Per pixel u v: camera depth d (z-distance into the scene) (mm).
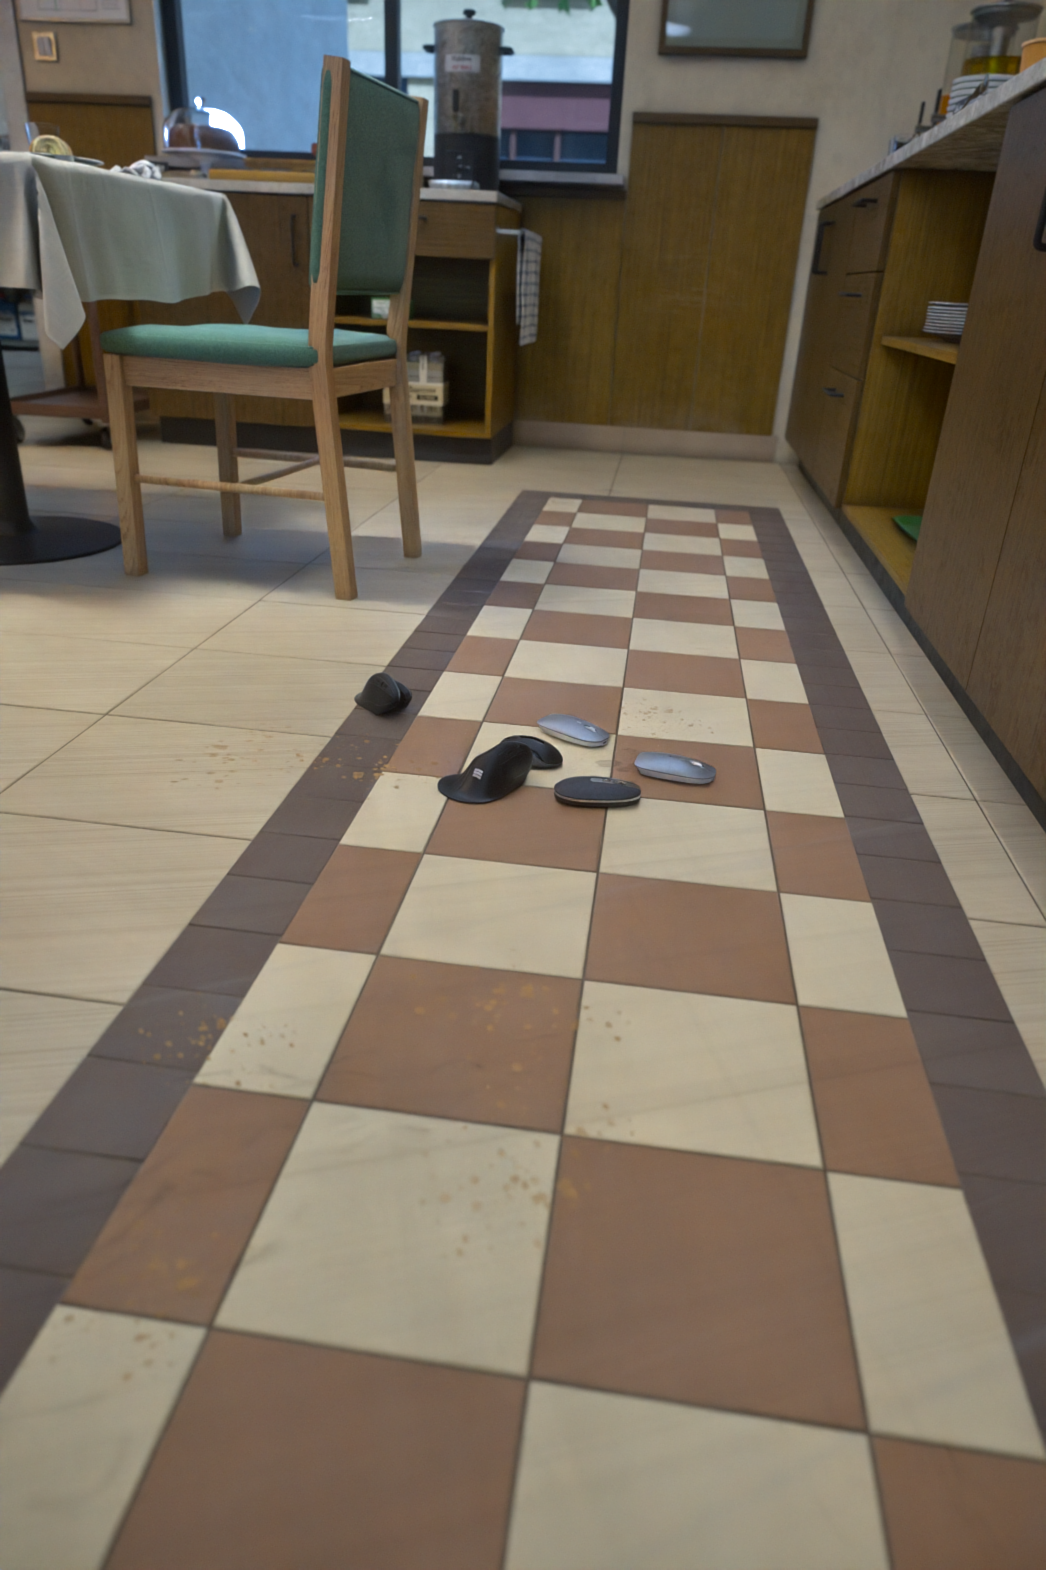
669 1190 762
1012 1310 684
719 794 1364
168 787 1311
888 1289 694
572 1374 630
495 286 3397
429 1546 541
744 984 993
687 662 1841
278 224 3374
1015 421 1368
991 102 1591
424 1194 748
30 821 1216
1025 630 1256
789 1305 680
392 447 3702
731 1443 597
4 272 1755
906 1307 682
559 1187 760
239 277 2437
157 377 2004
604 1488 571
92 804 1260
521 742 1360
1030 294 1360
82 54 3769
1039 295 1325
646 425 4047
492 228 3294
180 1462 573
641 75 3565
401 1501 561
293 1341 643
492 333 3446
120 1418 594
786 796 1368
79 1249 694
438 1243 711
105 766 1357
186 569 2252
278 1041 889
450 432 3603
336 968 986
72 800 1267
